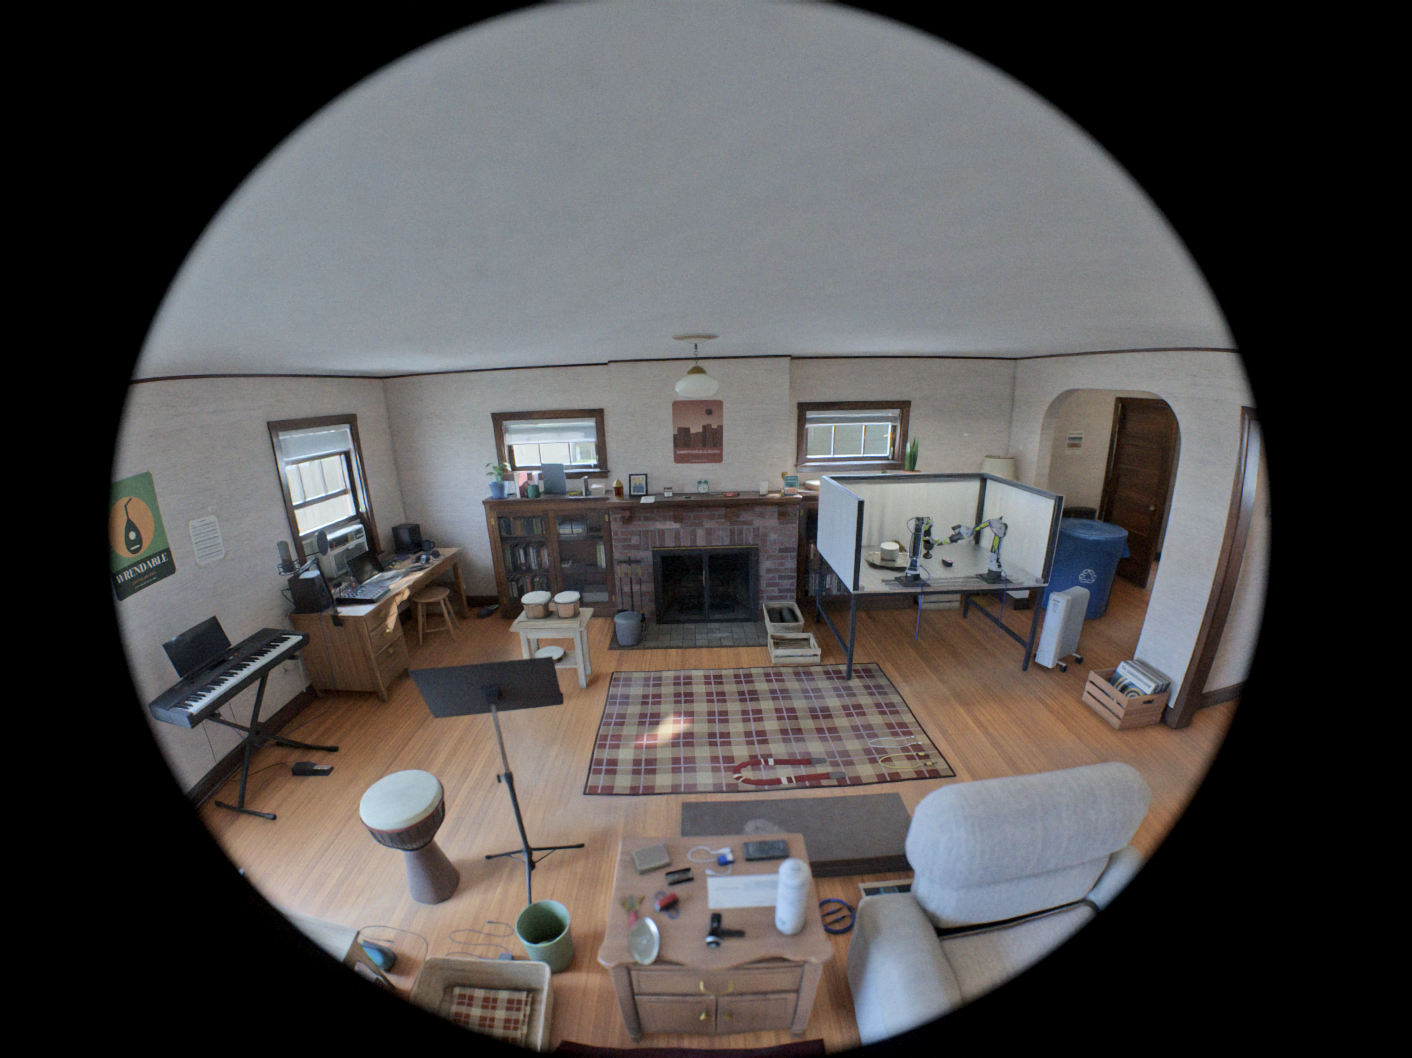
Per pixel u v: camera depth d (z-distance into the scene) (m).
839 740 2.898
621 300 1.601
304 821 2.255
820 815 2.219
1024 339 2.779
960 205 0.765
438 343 2.399
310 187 0.570
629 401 4.189
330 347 2.161
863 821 2.165
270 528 3.076
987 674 3.491
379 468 4.358
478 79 0.401
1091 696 2.995
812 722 3.078
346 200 0.640
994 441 4.523
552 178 0.656
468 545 4.852
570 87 0.436
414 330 1.928
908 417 4.452
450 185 0.645
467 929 1.768
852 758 2.739
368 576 3.734
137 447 2.056
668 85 0.444
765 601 4.464
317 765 2.641
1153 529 4.624
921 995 1.040
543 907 1.712
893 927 1.266
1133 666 2.897
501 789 2.576
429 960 1.471
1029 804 1.204
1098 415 5.078
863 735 2.929
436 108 0.442
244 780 2.306
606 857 2.154
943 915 1.300
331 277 1.033
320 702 3.332
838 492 3.562
